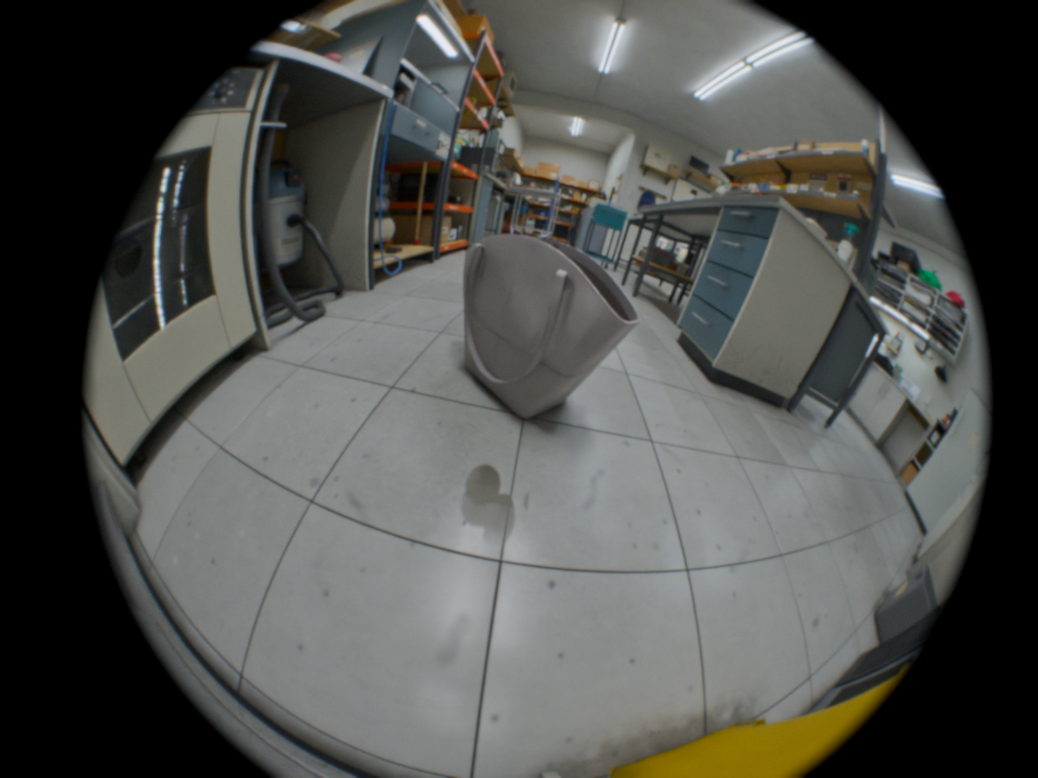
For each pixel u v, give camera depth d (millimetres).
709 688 169
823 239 461
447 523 330
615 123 2662
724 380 925
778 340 768
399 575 256
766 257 593
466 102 947
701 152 2723
